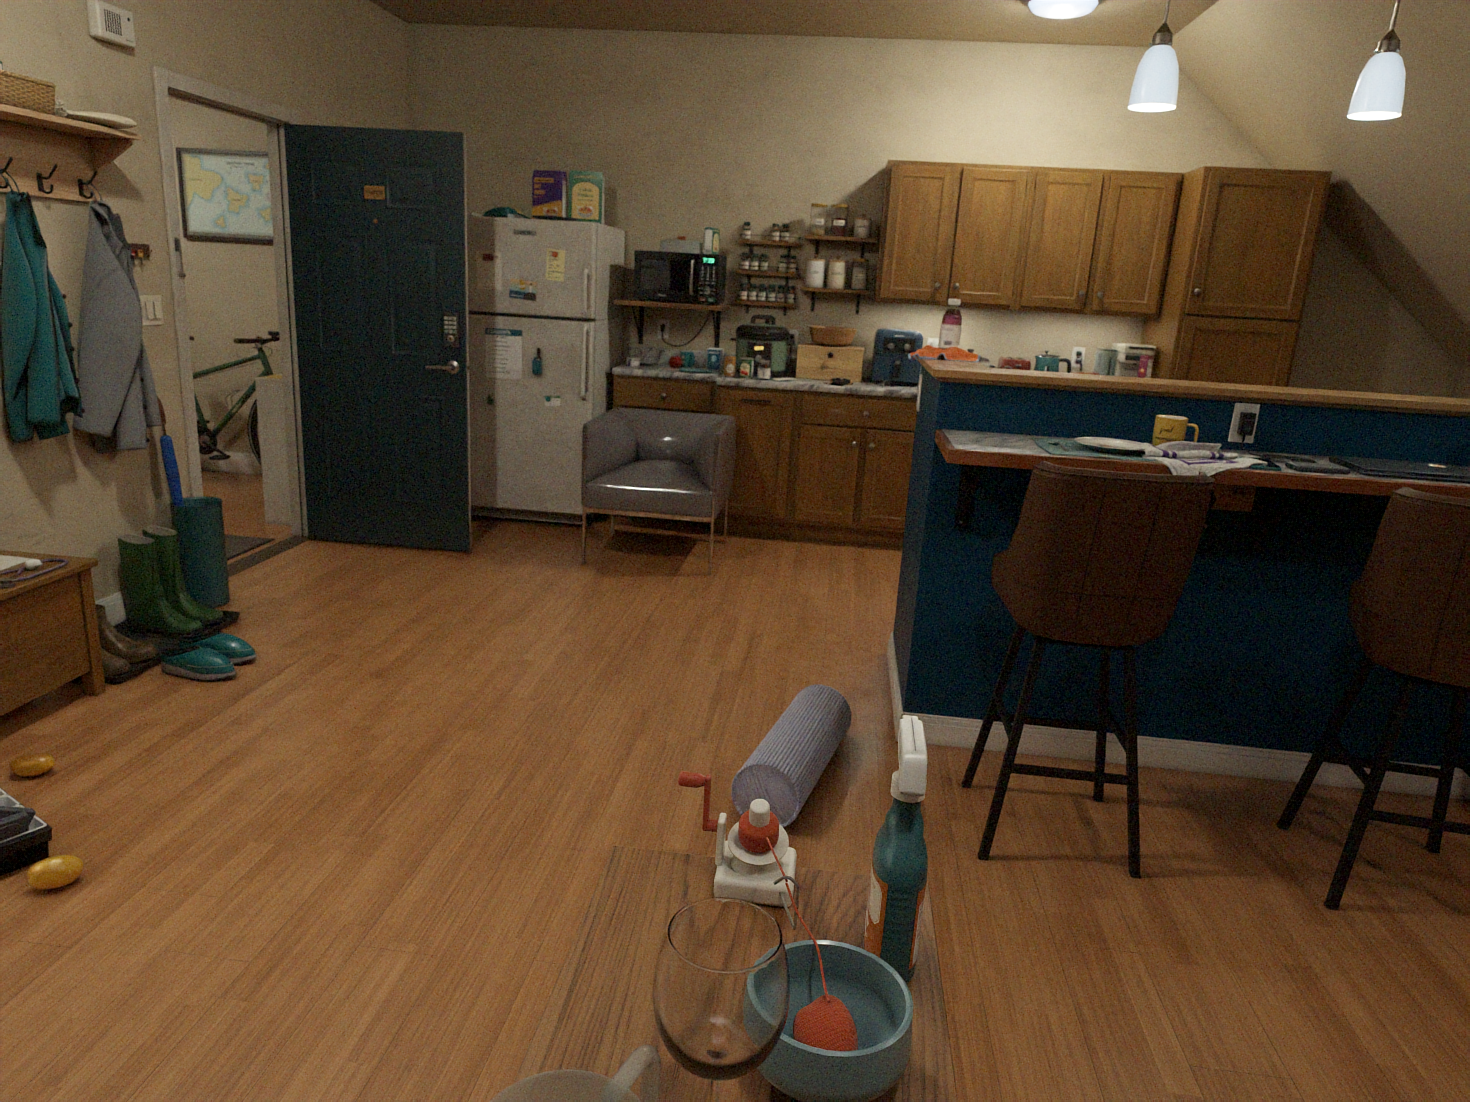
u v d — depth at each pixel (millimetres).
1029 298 5436
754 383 5430
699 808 2752
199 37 3992
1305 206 4889
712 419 5354
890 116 5585
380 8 5438
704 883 1133
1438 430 2807
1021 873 2530
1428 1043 2016
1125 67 5381
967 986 2105
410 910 2247
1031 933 2293
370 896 2288
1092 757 3168
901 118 5581
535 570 4850
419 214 4663
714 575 4938
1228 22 4557
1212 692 3081
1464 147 3900
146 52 3706
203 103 4123
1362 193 4850
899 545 5668
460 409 4891
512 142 5869
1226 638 3033
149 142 3762
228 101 4183
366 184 4648
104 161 3461
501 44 5735
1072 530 2312
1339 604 2965
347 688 3392
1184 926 2352
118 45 3565
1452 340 5367
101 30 3423
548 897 2322
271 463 5332
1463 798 3057
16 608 2883
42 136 3247
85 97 3435
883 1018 894
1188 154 5453
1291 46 4301
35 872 2215
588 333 5336
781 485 5562
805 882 1146
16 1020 1864
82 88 3418
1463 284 4780
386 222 4686
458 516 5038
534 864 2448
